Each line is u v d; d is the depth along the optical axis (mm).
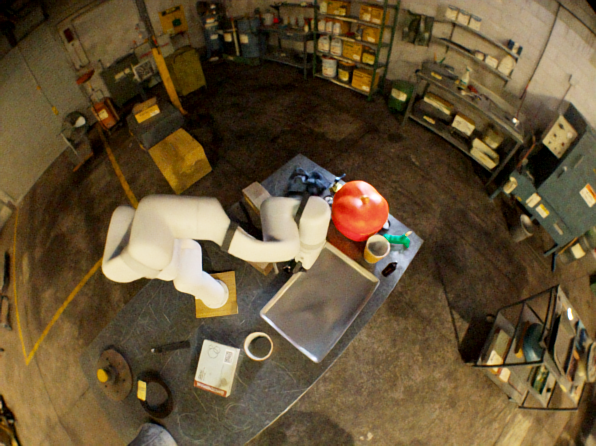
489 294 1633
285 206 472
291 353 811
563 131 899
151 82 3844
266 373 776
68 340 1508
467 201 2138
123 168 2616
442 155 2486
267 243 414
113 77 2937
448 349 1462
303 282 943
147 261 332
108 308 1711
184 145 2078
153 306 903
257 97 3168
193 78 3047
